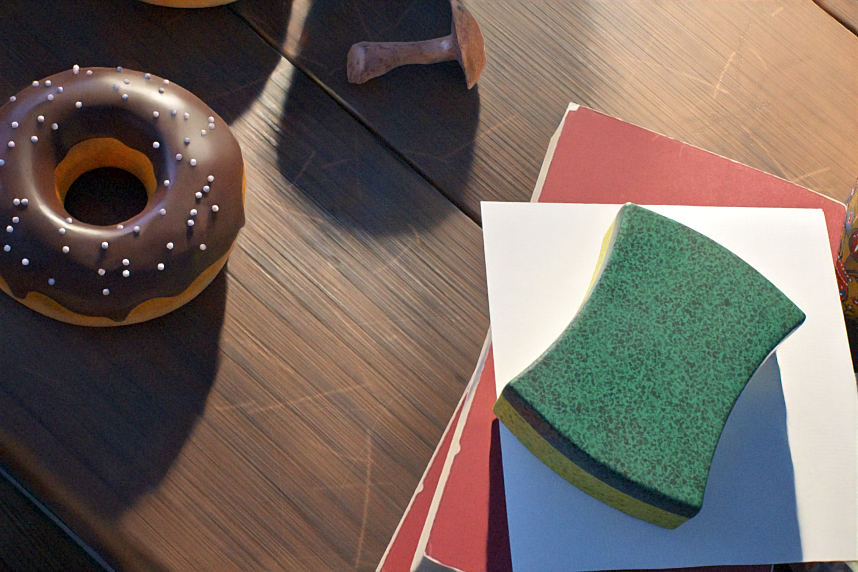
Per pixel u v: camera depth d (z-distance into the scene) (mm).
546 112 593
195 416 515
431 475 494
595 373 432
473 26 572
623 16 620
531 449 445
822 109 618
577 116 503
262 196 555
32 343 516
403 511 514
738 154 601
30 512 797
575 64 605
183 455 509
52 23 570
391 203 563
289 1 594
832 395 473
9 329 516
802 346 479
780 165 602
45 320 520
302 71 584
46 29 568
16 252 489
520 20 610
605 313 441
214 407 518
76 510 499
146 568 493
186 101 523
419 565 439
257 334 532
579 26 614
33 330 518
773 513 453
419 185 569
